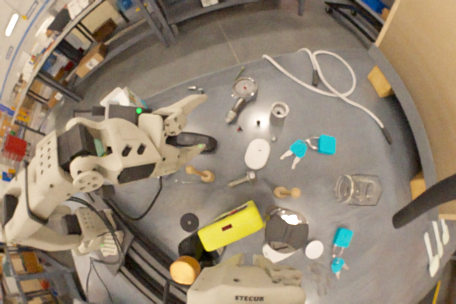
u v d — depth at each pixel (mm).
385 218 185
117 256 256
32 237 79
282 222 150
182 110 157
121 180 114
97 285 298
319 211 235
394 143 209
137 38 1251
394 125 215
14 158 1750
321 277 199
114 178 107
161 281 230
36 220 65
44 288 692
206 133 322
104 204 292
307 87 288
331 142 243
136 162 111
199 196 295
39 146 78
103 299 282
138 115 156
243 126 306
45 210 76
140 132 135
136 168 115
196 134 303
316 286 196
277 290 55
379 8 571
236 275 72
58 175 74
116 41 1399
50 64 3860
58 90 1232
